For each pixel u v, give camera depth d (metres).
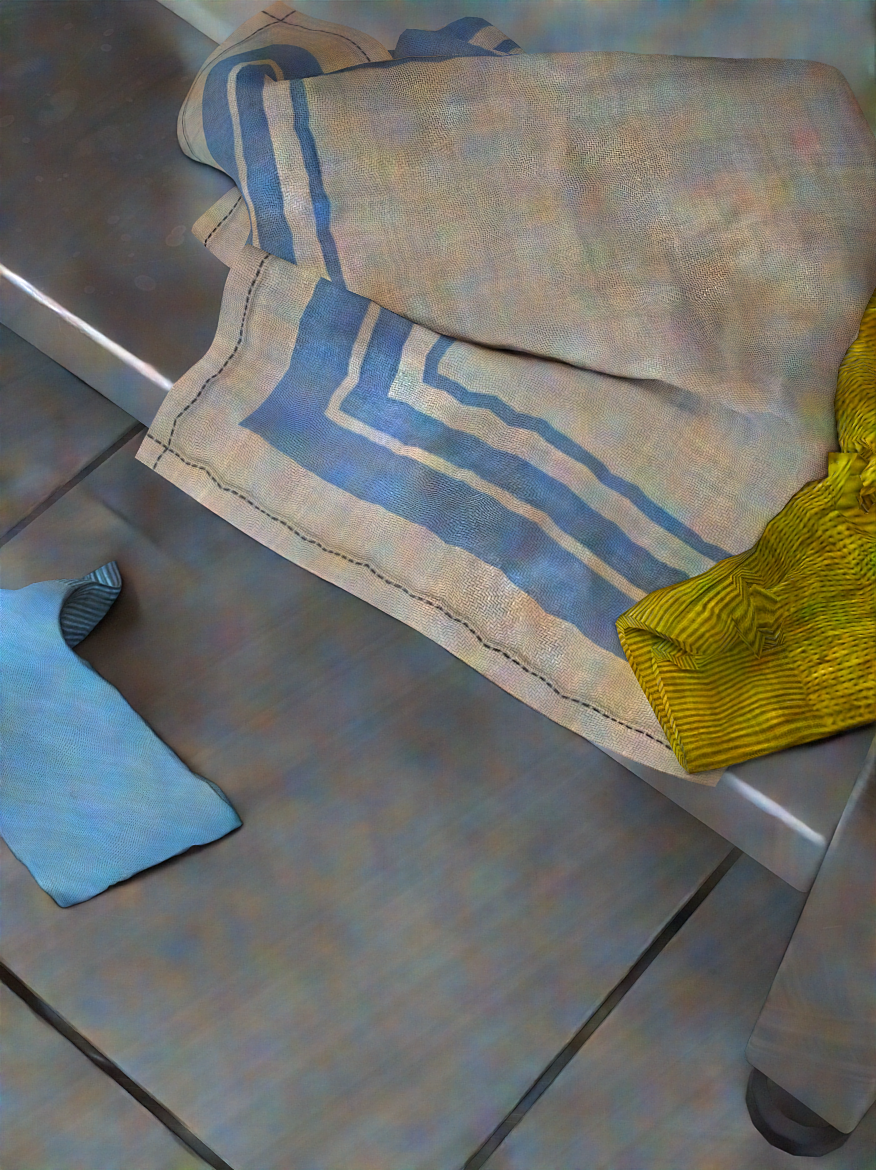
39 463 0.791
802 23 0.662
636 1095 0.647
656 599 0.516
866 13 0.666
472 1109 0.643
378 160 0.588
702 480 0.549
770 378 0.547
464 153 0.593
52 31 0.670
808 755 0.515
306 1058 0.652
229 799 0.707
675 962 0.674
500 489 0.538
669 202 0.588
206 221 0.617
